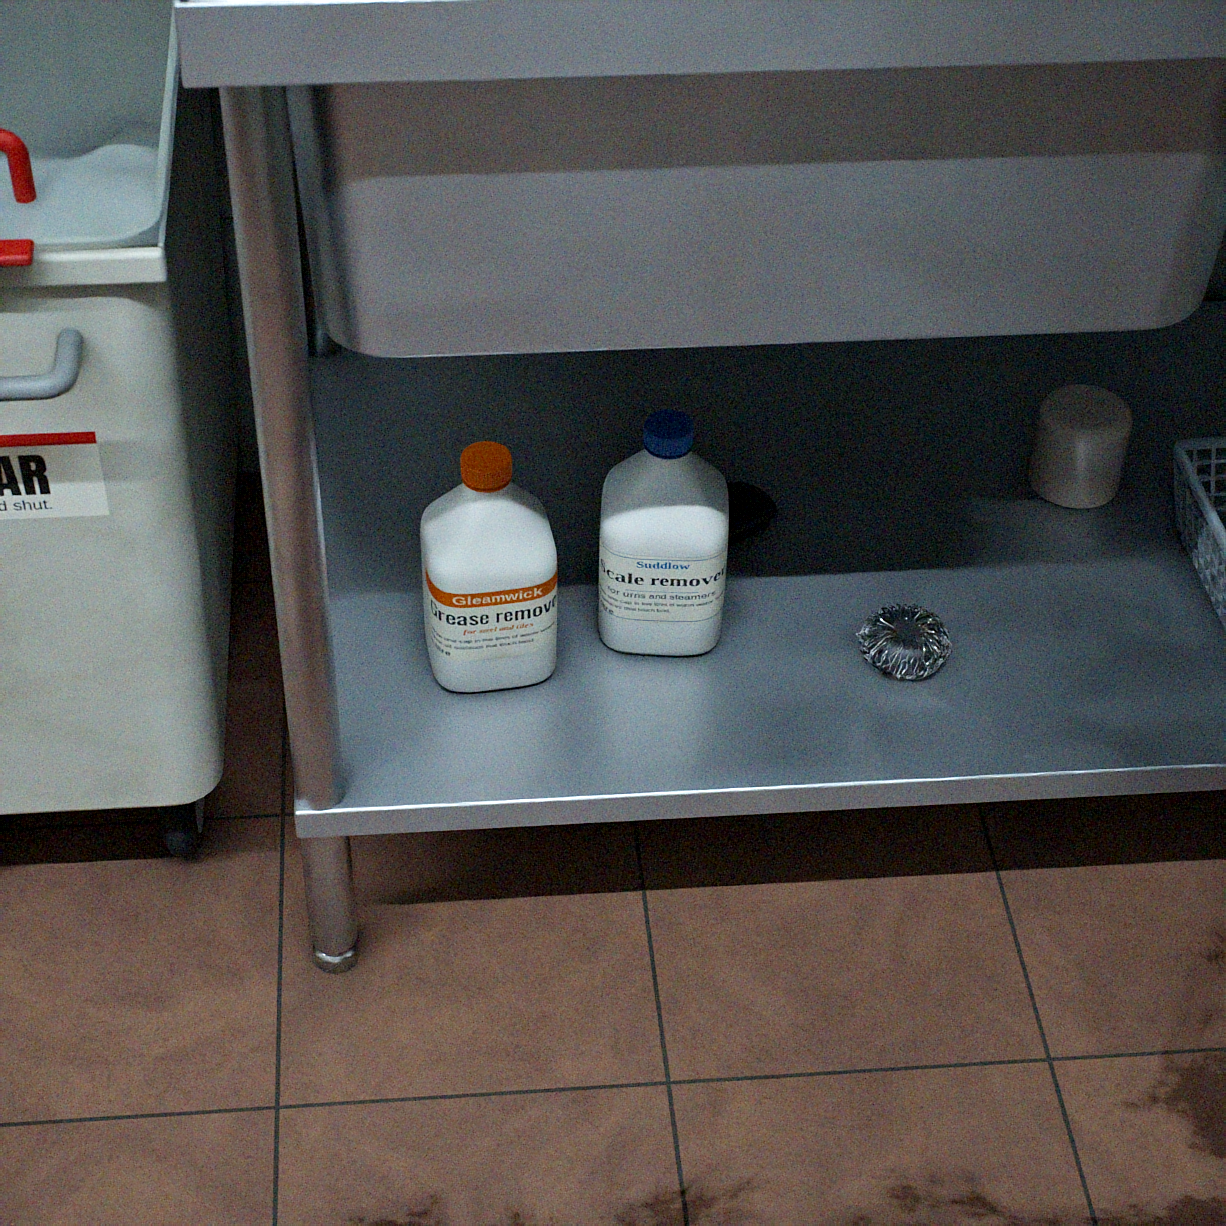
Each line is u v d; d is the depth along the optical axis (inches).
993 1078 70.56
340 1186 67.32
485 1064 70.56
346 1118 69.04
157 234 57.77
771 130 54.46
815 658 72.85
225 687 74.53
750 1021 71.95
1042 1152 68.65
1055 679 72.37
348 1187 67.30
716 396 82.64
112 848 76.63
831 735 70.39
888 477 79.49
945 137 55.04
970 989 73.03
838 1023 71.96
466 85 52.86
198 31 49.24
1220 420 82.18
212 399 72.68
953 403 82.61
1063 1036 71.77
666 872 76.33
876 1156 68.43
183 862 76.24
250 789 78.68
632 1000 72.45
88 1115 68.95
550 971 73.22
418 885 75.71
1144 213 57.16
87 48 75.21
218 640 72.13
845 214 56.38
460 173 54.55
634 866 76.49
